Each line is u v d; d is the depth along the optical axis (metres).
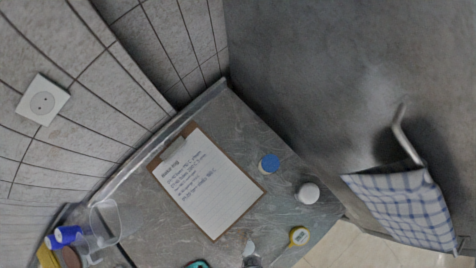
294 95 0.421
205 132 0.570
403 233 0.238
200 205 0.508
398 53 0.144
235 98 0.601
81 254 0.417
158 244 0.478
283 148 0.548
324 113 0.371
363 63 0.204
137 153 0.511
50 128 0.226
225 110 0.590
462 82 0.076
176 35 0.400
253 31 0.357
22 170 0.194
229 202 0.508
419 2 0.076
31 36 0.103
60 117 0.235
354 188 0.326
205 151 0.552
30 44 0.109
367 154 0.326
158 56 0.413
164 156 0.542
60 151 0.278
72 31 0.159
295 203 0.501
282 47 0.327
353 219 0.627
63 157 0.295
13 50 0.086
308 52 0.282
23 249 0.298
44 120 0.198
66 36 0.156
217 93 0.598
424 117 0.157
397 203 0.226
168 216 0.504
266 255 0.461
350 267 1.096
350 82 0.251
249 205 0.503
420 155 0.192
